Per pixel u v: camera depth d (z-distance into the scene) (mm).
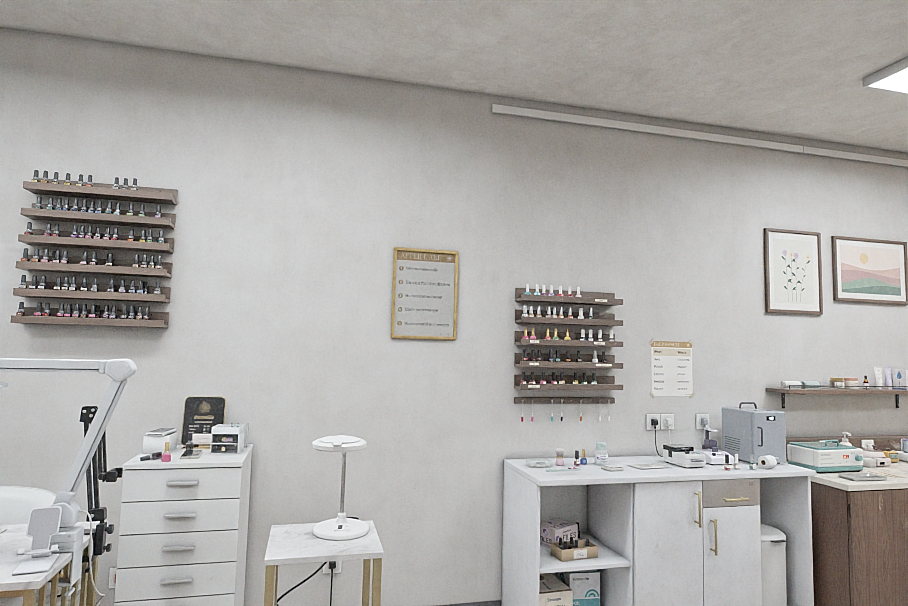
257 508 2574
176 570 2091
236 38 2520
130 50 2591
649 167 3220
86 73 2538
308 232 2724
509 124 3027
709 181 3312
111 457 2445
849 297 3485
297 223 2715
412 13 2299
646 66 2678
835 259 3468
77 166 2500
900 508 2725
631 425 3067
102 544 1619
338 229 2761
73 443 2414
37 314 2348
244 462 2230
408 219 2851
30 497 2042
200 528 2122
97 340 2467
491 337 2910
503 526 2830
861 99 2962
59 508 1449
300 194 2729
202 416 2483
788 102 3019
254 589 2544
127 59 2585
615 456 3029
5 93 2453
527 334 2947
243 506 2307
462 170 2942
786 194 3442
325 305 2718
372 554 1525
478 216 2944
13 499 2027
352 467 2690
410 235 2847
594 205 3115
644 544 2532
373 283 2782
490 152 2988
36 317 2330
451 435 2819
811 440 3252
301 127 2755
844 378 3366
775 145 3423
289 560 1473
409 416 2775
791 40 2425
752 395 3271
